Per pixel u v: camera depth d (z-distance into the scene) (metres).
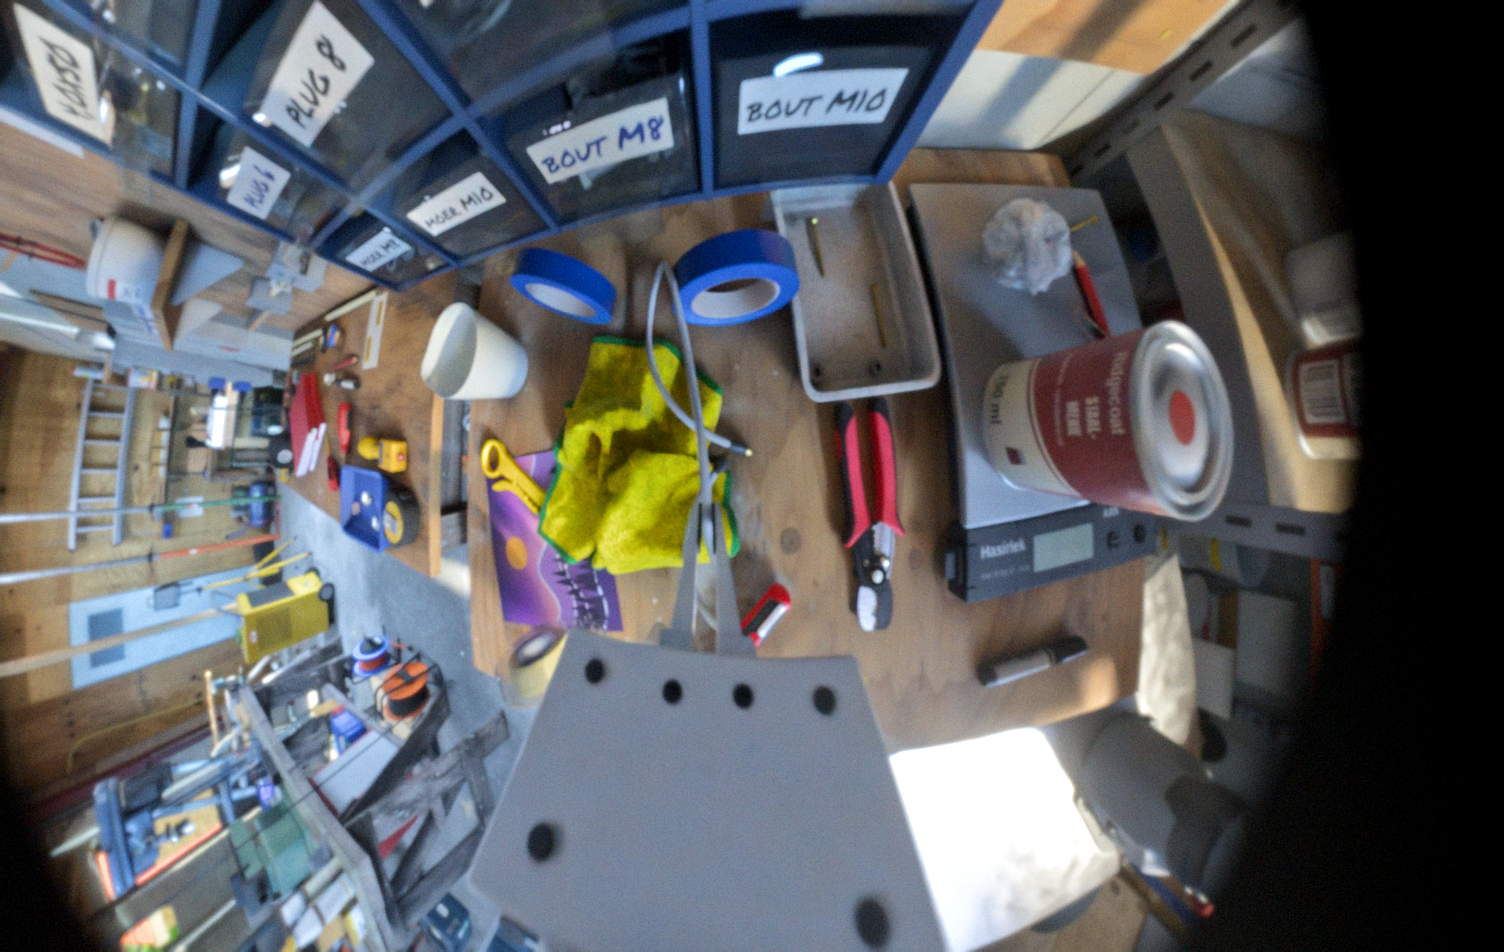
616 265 0.341
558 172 0.128
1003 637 0.154
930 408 0.217
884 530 0.209
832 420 0.246
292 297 0.522
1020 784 0.143
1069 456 0.095
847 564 0.221
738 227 0.303
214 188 0.084
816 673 0.059
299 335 0.717
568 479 0.311
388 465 0.384
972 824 0.153
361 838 0.480
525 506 0.327
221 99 0.051
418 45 0.066
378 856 0.488
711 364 0.290
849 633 0.208
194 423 1.755
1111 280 0.128
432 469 0.393
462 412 0.508
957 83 0.178
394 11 0.056
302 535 2.097
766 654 0.228
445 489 0.451
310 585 1.644
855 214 0.262
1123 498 0.066
